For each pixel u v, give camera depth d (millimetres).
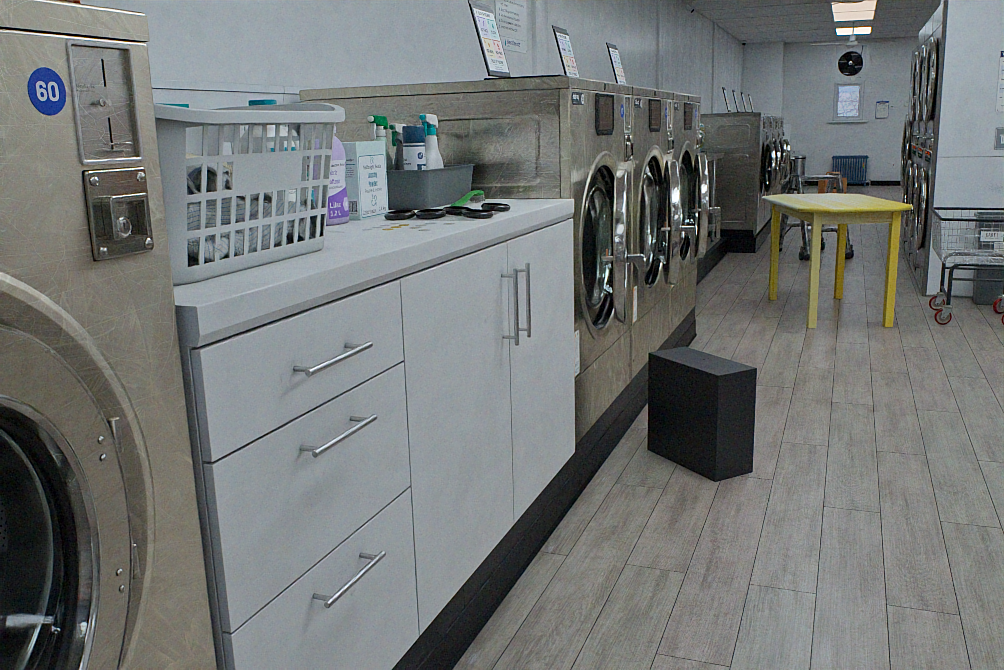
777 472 3292
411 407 1843
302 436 1471
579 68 7171
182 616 1236
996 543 2685
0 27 1162
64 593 1023
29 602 1055
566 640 2252
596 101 3058
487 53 2905
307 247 1694
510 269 2340
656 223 4291
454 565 2103
